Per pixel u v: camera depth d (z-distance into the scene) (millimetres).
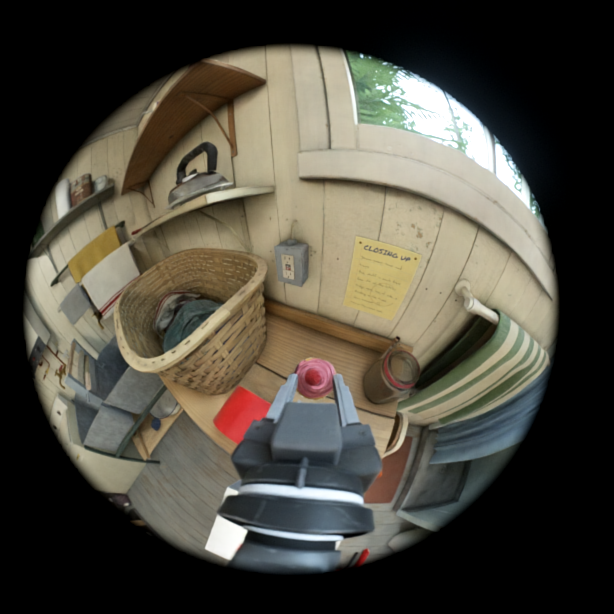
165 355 167
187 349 176
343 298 405
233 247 481
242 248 465
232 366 321
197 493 392
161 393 632
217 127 175
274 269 461
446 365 296
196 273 597
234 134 190
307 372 170
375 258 287
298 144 186
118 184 285
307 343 484
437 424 545
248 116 145
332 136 140
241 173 279
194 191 224
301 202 284
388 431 253
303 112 113
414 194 160
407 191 161
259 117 146
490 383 134
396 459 570
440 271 215
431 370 340
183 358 188
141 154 148
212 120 153
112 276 444
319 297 447
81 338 322
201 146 156
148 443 505
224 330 252
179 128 137
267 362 441
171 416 742
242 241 444
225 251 434
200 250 491
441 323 274
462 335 243
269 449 59
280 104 110
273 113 133
